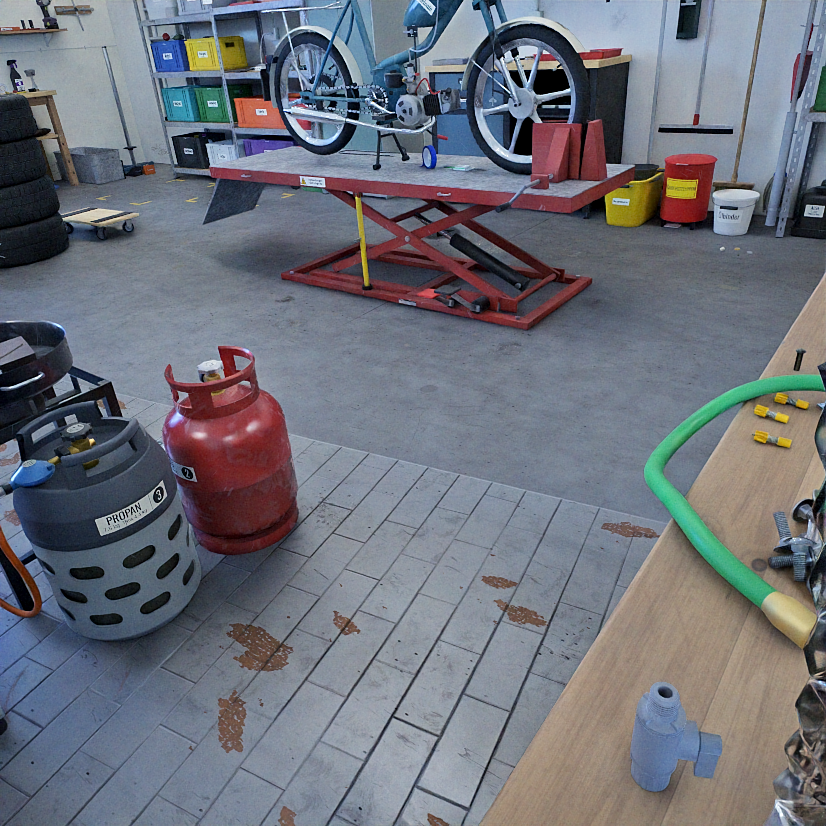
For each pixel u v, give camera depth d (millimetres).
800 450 593
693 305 2888
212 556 1684
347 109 3140
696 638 424
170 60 5802
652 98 4110
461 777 1150
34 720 1303
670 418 2108
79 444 1346
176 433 1547
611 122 4108
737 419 644
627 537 1645
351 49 4651
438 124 4533
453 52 4748
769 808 332
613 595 1486
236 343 2849
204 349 2815
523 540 1661
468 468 1943
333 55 3085
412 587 1546
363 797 1131
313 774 1172
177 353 2797
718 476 568
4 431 1401
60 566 1332
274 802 1133
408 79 2872
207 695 1327
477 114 2801
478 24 4553
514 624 1433
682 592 458
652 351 2527
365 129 4875
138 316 3209
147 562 1385
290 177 3203
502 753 1183
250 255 3985
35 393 1440
